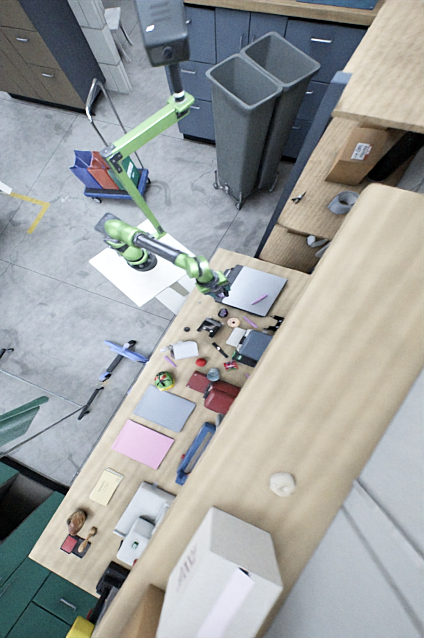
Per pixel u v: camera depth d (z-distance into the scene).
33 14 1.398
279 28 1.031
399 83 0.352
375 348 0.297
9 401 1.905
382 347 0.296
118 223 0.382
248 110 0.956
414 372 0.289
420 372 0.288
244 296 0.799
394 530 0.217
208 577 0.241
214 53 1.215
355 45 1.001
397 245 0.306
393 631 0.184
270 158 1.381
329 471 0.290
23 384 1.904
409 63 0.353
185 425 0.829
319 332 0.308
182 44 0.303
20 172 2.119
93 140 2.053
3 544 1.279
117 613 0.305
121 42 2.120
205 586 0.241
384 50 0.361
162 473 0.823
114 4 2.173
